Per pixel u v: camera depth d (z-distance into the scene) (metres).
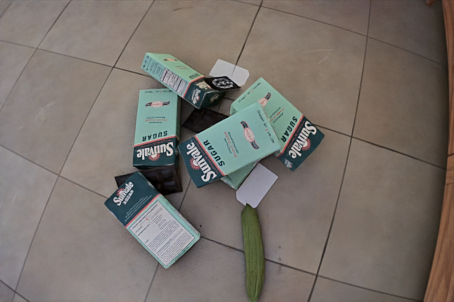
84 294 0.500
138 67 0.667
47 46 0.717
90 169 0.587
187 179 0.569
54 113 0.640
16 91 0.674
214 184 0.563
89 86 0.659
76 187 0.575
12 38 0.746
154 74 0.570
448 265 0.343
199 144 0.496
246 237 0.497
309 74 0.634
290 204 0.541
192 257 0.518
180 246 0.483
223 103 0.621
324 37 0.668
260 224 0.532
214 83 0.586
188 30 0.696
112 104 0.637
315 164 0.565
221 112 0.614
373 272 0.486
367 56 0.645
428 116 0.584
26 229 0.548
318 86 0.623
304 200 0.542
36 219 0.555
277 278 0.497
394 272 0.482
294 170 0.514
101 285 0.505
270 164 0.570
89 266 0.519
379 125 0.584
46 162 0.599
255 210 0.522
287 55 0.654
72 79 0.670
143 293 0.498
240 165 0.472
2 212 0.563
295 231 0.524
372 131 0.581
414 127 0.578
